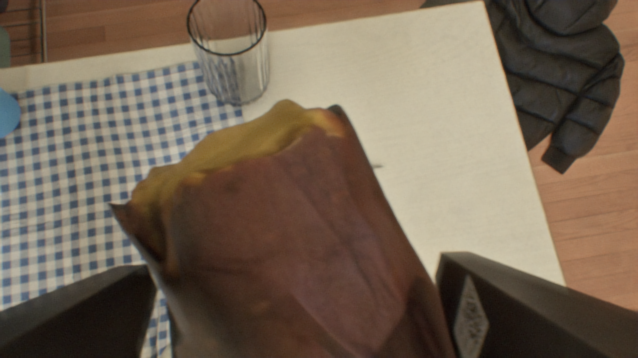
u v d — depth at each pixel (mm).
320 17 1493
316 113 105
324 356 87
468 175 453
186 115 465
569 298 65
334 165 100
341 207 97
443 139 462
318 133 101
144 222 108
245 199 91
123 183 447
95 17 1484
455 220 442
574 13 1389
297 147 97
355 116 467
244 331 90
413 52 486
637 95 1436
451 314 97
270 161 93
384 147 459
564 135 1353
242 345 90
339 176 100
